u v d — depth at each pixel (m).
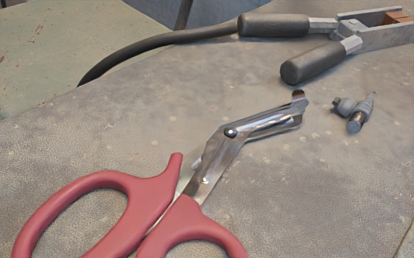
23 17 0.758
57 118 0.235
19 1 1.495
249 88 0.280
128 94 0.259
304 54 0.285
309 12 0.385
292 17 0.328
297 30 0.330
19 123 0.228
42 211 0.176
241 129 0.237
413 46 0.357
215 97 0.268
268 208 0.204
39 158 0.211
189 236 0.180
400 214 0.211
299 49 0.329
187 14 0.740
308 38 0.345
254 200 0.206
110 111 0.245
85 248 0.176
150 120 0.243
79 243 0.177
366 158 0.240
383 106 0.283
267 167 0.225
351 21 0.329
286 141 0.243
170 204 0.192
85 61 0.675
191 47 0.312
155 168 0.215
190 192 0.197
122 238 0.171
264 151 0.234
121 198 0.198
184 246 0.182
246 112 0.260
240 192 0.209
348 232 0.198
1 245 0.172
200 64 0.295
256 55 0.314
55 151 0.215
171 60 0.295
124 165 0.214
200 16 0.941
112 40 0.734
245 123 0.240
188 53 0.305
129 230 0.174
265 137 0.244
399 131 0.263
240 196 0.207
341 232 0.198
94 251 0.165
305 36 0.347
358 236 0.197
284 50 0.325
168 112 0.250
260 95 0.275
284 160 0.231
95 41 0.725
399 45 0.354
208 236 0.180
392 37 0.341
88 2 0.834
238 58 0.308
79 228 0.183
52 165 0.208
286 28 0.326
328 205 0.210
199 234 0.180
